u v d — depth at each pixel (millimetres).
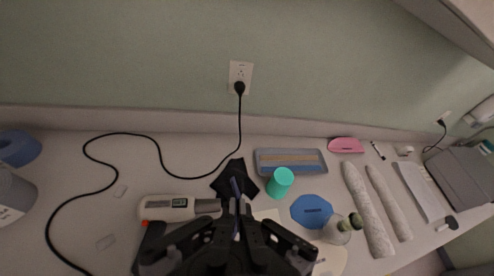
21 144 358
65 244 319
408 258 567
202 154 578
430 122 972
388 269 522
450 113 933
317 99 643
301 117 709
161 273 85
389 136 962
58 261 299
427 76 645
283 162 661
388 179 796
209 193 506
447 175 845
